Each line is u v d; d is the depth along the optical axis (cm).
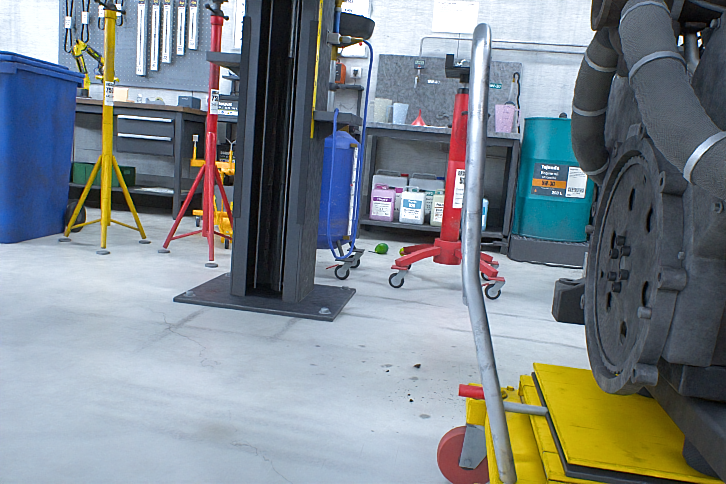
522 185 451.6
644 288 80.4
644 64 65.3
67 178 375.3
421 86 502.0
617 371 83.2
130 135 477.6
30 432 129.4
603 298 97.6
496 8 486.9
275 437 136.7
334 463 127.6
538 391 106.8
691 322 68.3
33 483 111.1
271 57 264.1
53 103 349.6
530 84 490.7
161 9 527.2
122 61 539.0
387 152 515.8
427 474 126.4
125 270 290.2
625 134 98.7
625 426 90.1
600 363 92.5
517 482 88.2
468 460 120.0
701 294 67.4
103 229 326.8
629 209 89.1
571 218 436.4
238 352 190.2
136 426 136.2
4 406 140.3
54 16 545.3
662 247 68.9
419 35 498.9
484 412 115.7
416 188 467.5
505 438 86.8
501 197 500.8
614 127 106.4
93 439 128.8
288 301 249.7
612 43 85.4
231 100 487.1
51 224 365.0
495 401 86.2
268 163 270.7
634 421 92.2
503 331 241.0
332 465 126.7
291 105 243.2
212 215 322.0
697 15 79.0
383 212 468.2
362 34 303.7
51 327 198.4
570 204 434.2
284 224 250.3
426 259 398.6
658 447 84.0
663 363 77.5
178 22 523.5
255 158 263.9
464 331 236.1
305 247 252.1
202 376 168.3
